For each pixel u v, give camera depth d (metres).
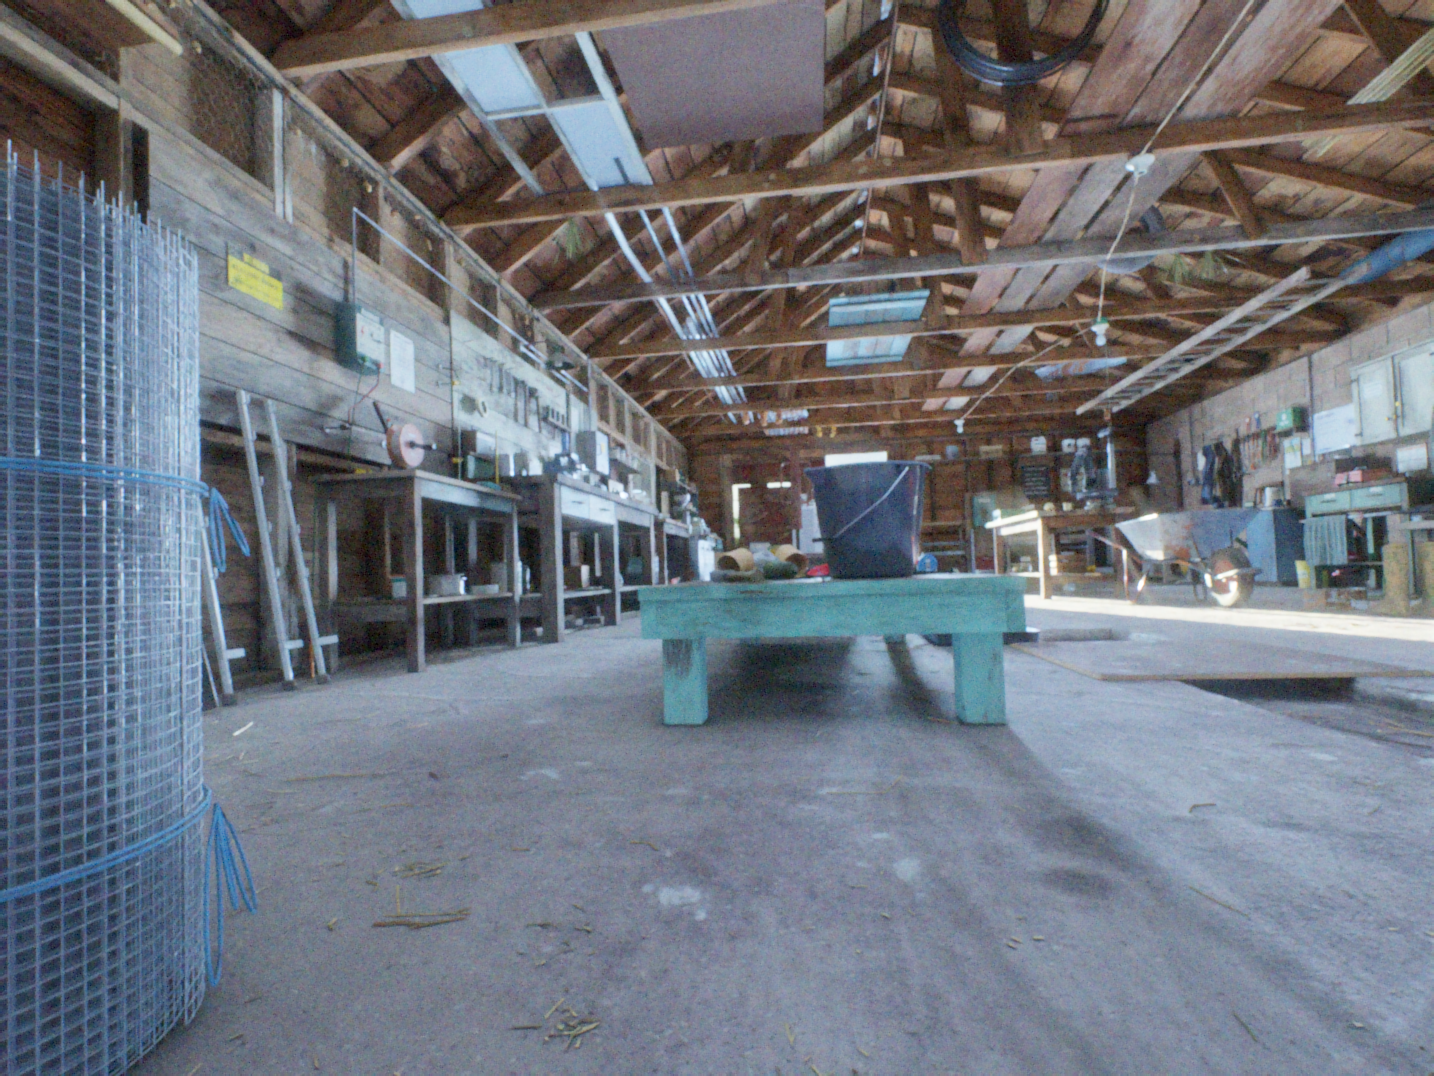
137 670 0.514
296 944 0.666
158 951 0.534
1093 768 1.138
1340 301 6.284
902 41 4.992
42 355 0.472
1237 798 0.976
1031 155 3.403
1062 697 1.734
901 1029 0.514
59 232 0.473
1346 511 5.814
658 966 0.608
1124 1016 0.520
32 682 0.459
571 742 1.440
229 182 2.390
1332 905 0.673
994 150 3.427
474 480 3.689
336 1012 0.558
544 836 0.922
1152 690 1.784
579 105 3.055
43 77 1.870
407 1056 0.504
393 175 3.462
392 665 2.887
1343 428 6.374
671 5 2.413
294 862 0.864
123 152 2.017
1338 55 4.039
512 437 4.536
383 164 3.250
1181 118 3.318
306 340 2.699
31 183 0.471
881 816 0.953
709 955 0.623
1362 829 0.853
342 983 0.599
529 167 3.828
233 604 2.443
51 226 0.479
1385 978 0.556
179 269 0.560
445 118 3.210
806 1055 0.490
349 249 3.006
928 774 1.137
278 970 0.622
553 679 2.336
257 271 2.466
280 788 1.183
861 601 1.473
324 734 1.599
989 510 10.287
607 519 4.563
